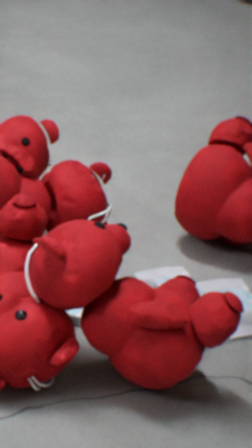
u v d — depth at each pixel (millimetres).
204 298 817
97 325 825
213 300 809
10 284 880
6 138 1101
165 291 846
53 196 1038
